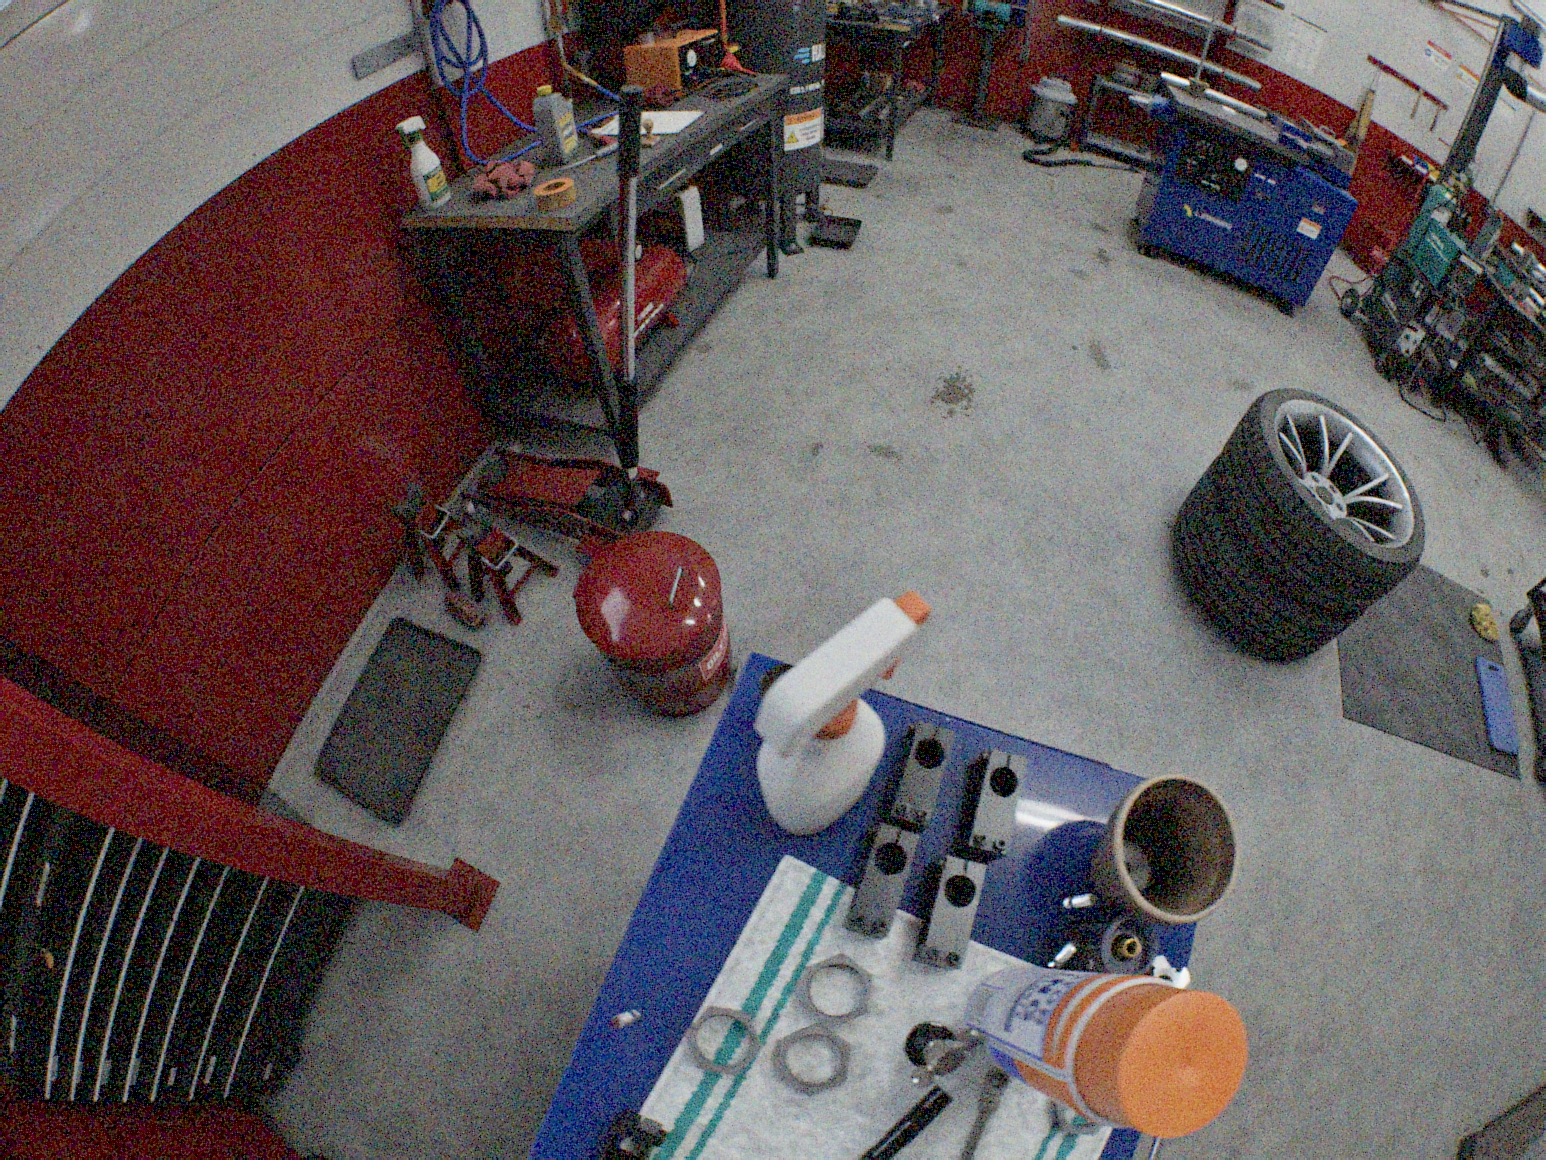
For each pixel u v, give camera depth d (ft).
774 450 6.476
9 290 1.261
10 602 1.796
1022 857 1.537
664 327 6.691
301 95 2.685
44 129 0.965
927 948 1.315
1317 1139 2.742
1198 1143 2.992
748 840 1.573
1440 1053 2.811
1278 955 3.741
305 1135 2.825
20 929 1.062
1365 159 8.923
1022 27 10.234
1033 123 11.783
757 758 1.691
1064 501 6.157
